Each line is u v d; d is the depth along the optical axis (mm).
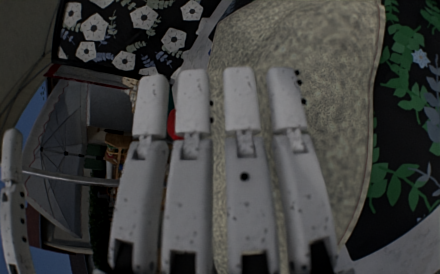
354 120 124
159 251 2185
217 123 307
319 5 121
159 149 60
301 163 51
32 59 748
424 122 71
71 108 2513
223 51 377
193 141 61
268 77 67
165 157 65
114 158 1407
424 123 71
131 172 52
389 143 108
